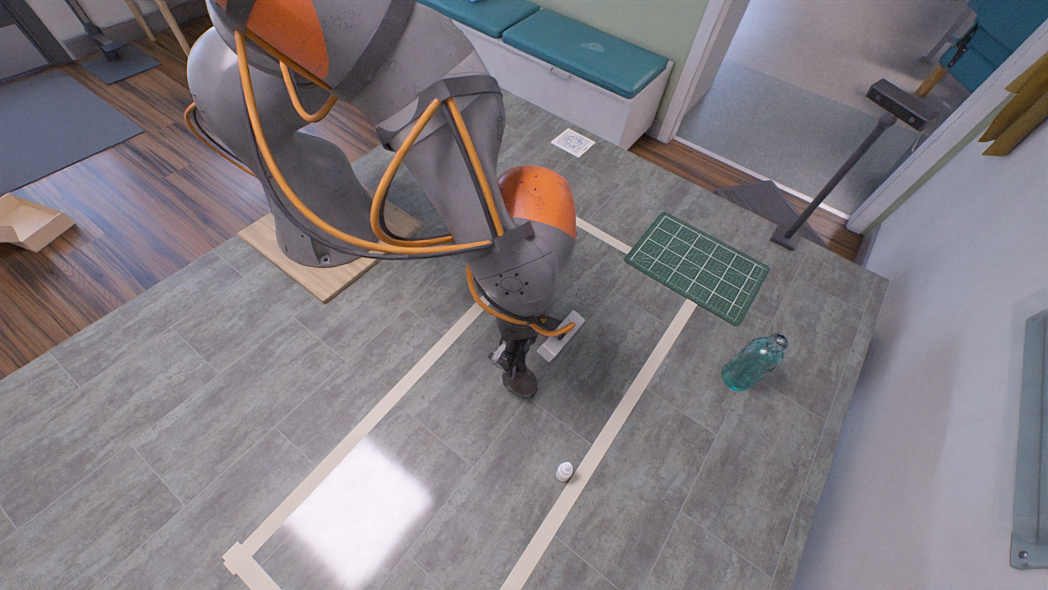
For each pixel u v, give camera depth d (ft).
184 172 6.821
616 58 6.656
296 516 2.314
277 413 2.603
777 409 2.836
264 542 2.240
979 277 3.668
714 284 3.361
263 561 2.196
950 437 2.897
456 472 2.488
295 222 1.408
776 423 2.783
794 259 3.575
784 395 2.895
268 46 1.362
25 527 2.212
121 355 2.737
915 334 4.020
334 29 1.201
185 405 2.593
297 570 2.184
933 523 2.616
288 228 2.961
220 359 2.765
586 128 7.148
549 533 2.349
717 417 2.778
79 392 2.595
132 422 2.521
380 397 2.699
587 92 6.698
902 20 11.687
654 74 6.591
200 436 2.503
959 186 5.073
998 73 5.122
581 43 6.830
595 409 2.751
